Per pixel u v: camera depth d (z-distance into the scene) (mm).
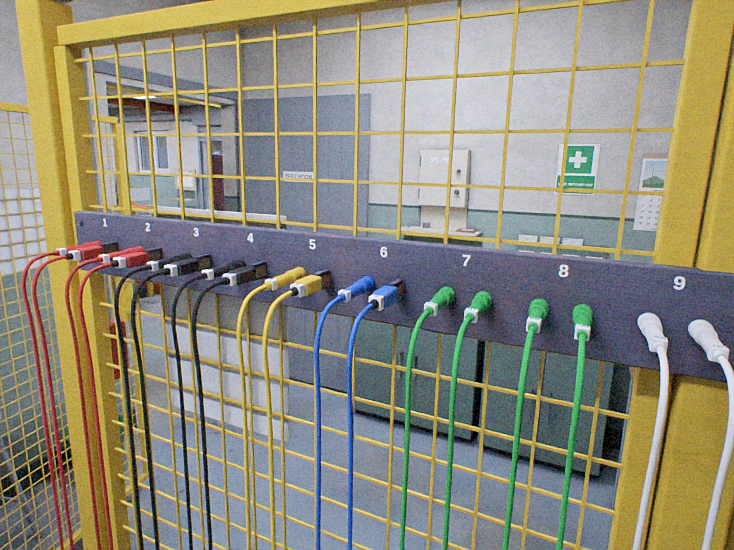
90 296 690
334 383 3371
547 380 2427
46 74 626
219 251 542
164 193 9599
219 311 607
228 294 548
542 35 2519
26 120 2117
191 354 633
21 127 2101
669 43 2289
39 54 622
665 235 364
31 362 2250
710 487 371
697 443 369
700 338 326
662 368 288
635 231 2498
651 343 316
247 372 598
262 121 3229
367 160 2951
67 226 673
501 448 2605
